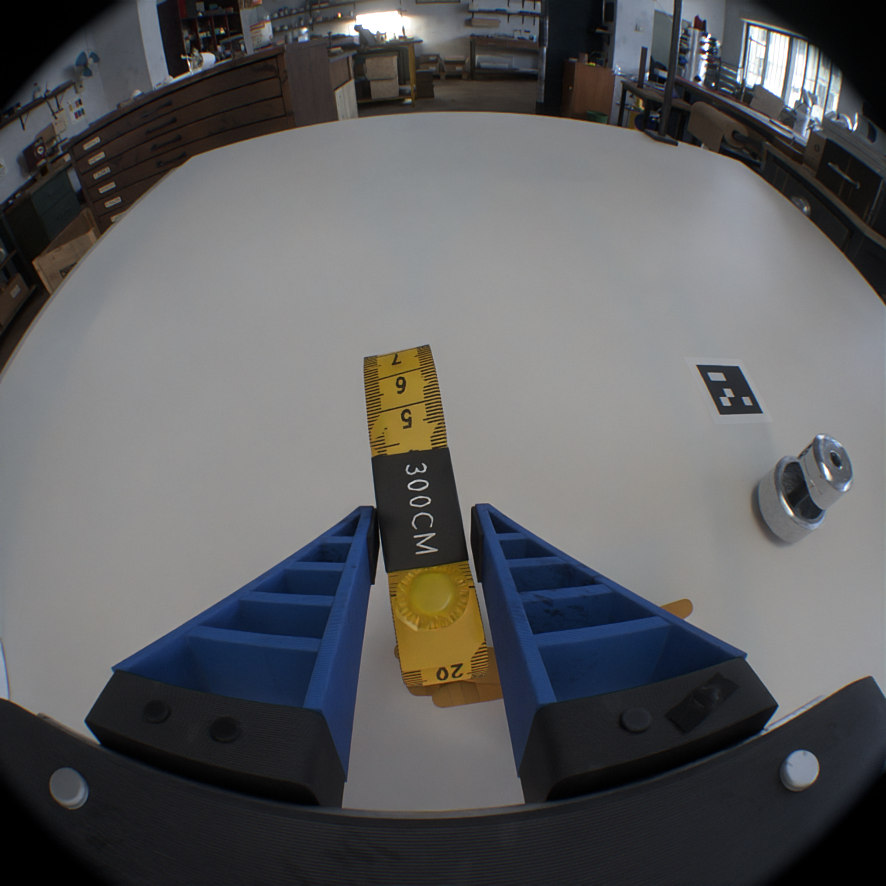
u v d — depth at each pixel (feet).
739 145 3.047
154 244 1.367
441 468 0.372
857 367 0.897
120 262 1.333
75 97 5.488
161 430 0.817
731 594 0.587
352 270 1.088
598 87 8.316
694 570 0.619
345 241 1.183
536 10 13.128
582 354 0.889
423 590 0.324
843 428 0.764
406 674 0.306
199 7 7.477
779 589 0.576
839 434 0.754
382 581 0.640
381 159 1.622
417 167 1.532
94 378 0.935
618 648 0.202
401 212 1.277
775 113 5.822
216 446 0.787
